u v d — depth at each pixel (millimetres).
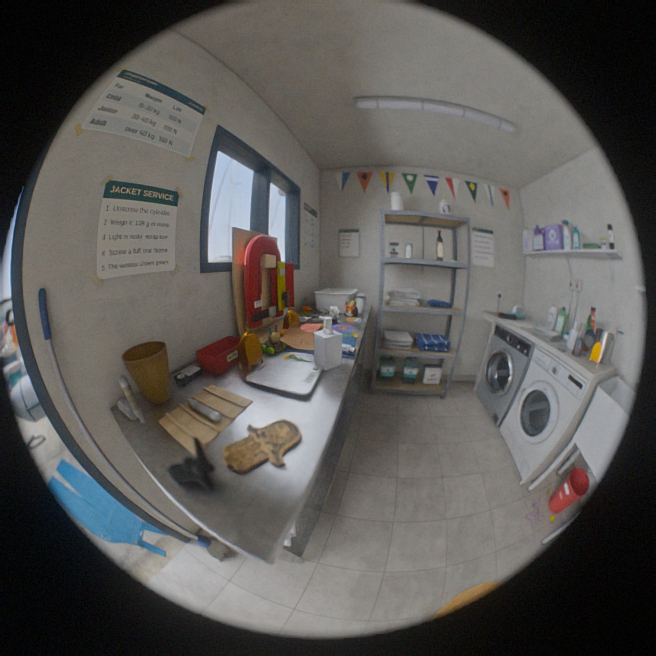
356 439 1216
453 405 1423
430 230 1609
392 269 1832
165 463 193
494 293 1494
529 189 841
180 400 393
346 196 1791
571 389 294
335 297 1472
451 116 583
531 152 411
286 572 238
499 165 856
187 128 346
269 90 553
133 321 373
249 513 156
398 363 2025
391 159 1425
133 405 248
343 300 1456
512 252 1302
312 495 631
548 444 314
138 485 226
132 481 212
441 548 249
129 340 358
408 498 656
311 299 1894
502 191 1150
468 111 435
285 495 201
